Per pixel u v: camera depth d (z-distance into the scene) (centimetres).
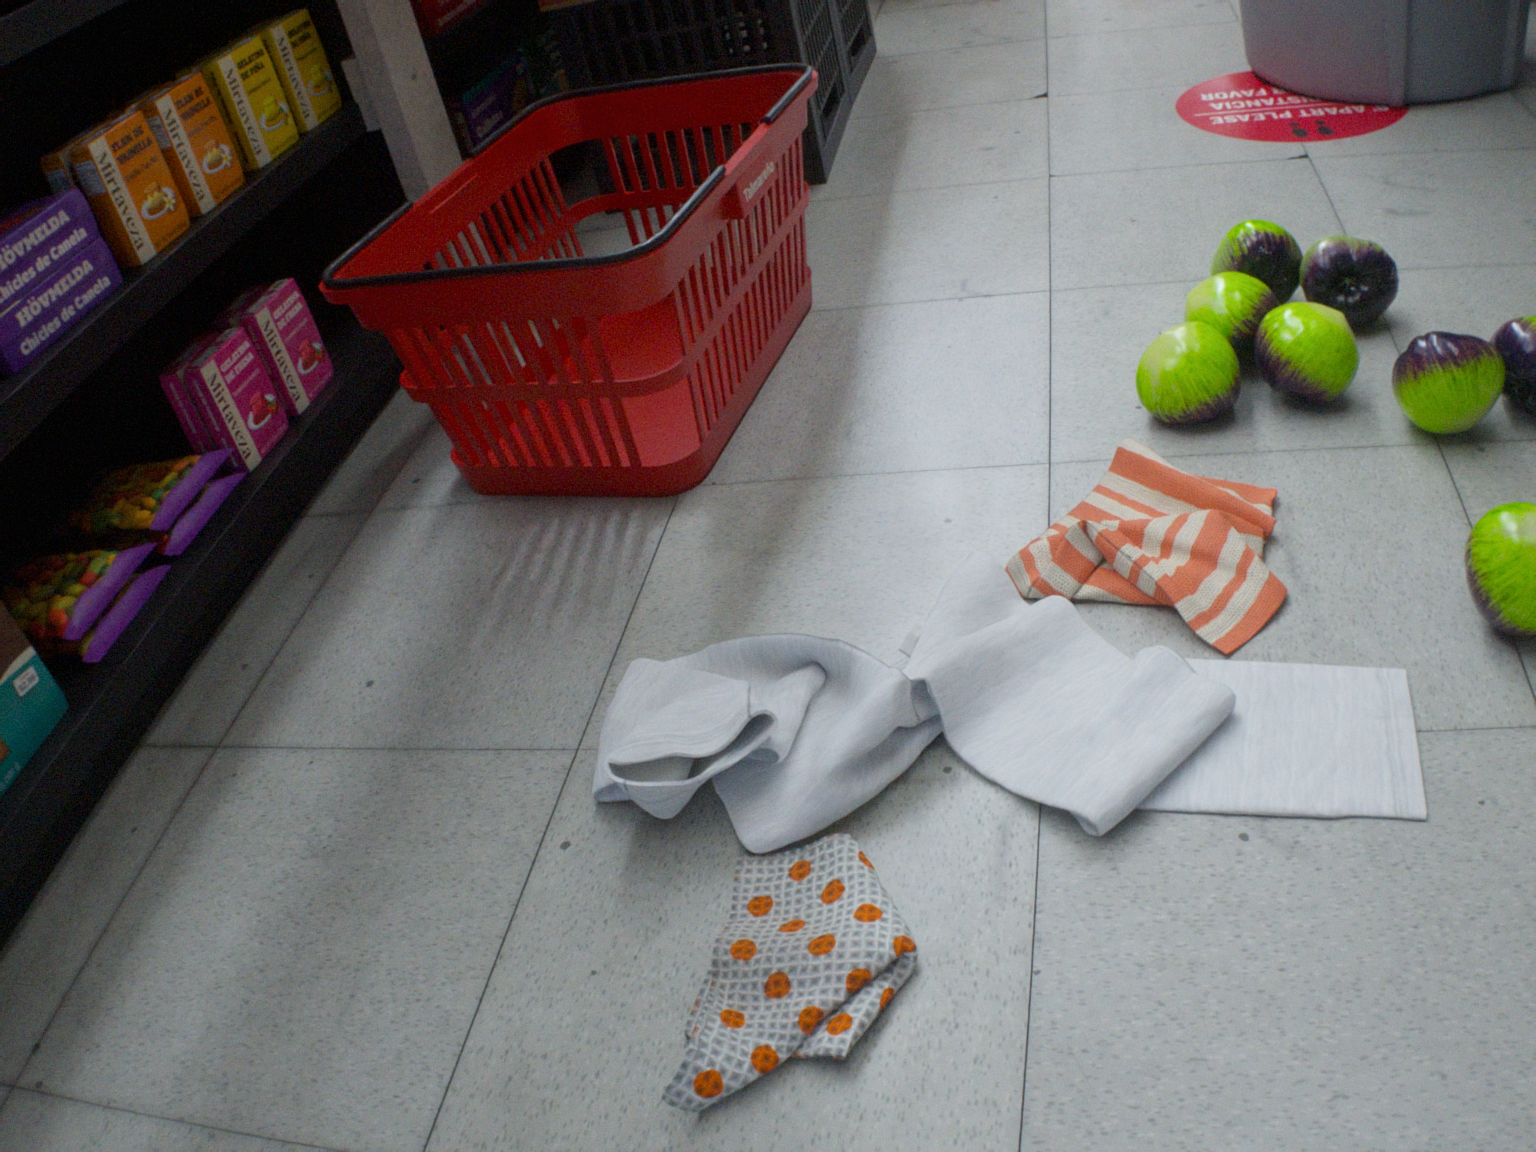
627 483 107.4
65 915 82.5
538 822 80.8
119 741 94.3
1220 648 79.2
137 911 81.5
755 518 102.2
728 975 67.0
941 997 64.7
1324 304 104.5
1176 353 96.5
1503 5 135.1
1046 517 94.4
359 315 101.7
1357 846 65.8
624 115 128.2
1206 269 119.9
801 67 118.4
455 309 97.9
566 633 95.7
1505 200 120.3
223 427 109.8
